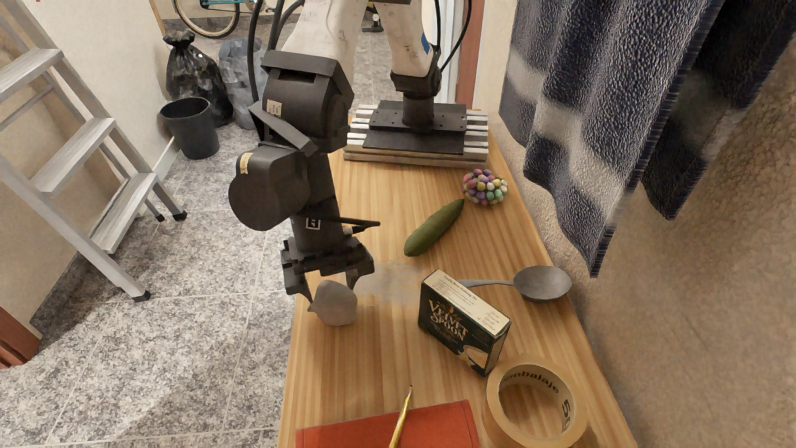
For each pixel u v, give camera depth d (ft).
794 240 0.893
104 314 4.477
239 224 5.492
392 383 1.603
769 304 0.960
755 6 0.770
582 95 1.170
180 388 3.845
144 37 6.597
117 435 3.549
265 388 3.826
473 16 5.488
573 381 1.432
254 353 4.092
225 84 6.683
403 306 1.867
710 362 1.147
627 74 0.890
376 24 10.875
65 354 4.132
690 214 1.187
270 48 1.318
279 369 3.961
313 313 1.850
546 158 1.369
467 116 2.864
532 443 1.289
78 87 4.246
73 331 4.328
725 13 0.875
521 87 1.542
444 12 5.573
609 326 1.654
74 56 4.602
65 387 3.877
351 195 2.462
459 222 2.267
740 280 1.034
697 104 0.954
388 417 1.503
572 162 1.163
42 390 3.861
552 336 1.737
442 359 1.672
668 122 1.048
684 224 1.212
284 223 5.486
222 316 4.423
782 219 0.916
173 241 5.283
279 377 3.902
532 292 1.899
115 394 3.817
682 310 1.242
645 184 1.121
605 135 0.990
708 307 1.142
